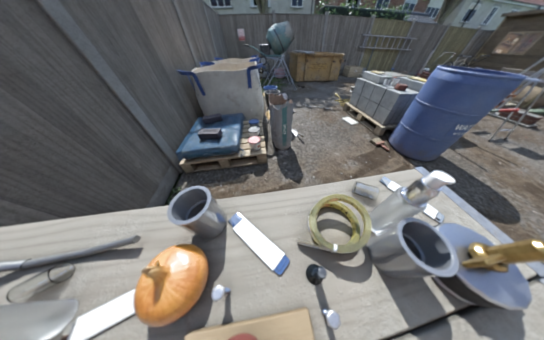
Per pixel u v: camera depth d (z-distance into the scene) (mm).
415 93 1435
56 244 188
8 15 396
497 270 120
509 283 120
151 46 1058
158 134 1052
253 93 1638
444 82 986
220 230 203
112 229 207
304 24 3936
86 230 205
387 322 131
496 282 122
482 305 125
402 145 1436
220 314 140
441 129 1116
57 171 488
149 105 1009
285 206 240
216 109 1677
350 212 214
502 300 112
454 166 1332
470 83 870
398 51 4846
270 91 2552
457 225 166
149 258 178
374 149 1560
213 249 189
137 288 121
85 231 204
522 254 105
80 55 587
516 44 4247
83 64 599
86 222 215
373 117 1839
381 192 256
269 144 1649
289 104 1170
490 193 1071
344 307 142
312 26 3998
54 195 472
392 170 1305
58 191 483
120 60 791
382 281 157
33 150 432
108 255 179
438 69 1040
